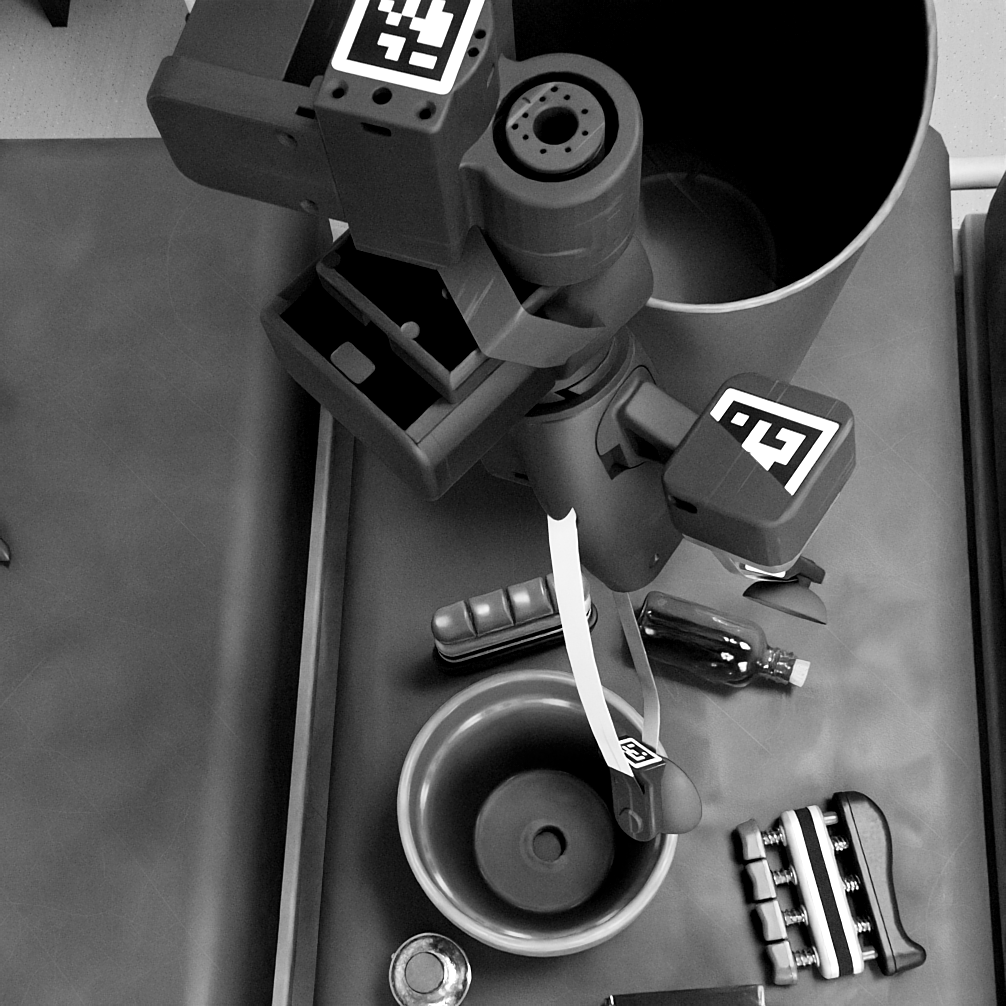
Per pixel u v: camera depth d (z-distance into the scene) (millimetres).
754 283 742
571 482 454
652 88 758
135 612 845
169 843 802
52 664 841
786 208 734
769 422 428
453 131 322
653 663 803
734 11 700
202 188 925
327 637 1014
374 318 370
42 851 809
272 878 857
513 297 352
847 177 677
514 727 728
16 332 909
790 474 416
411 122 313
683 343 573
